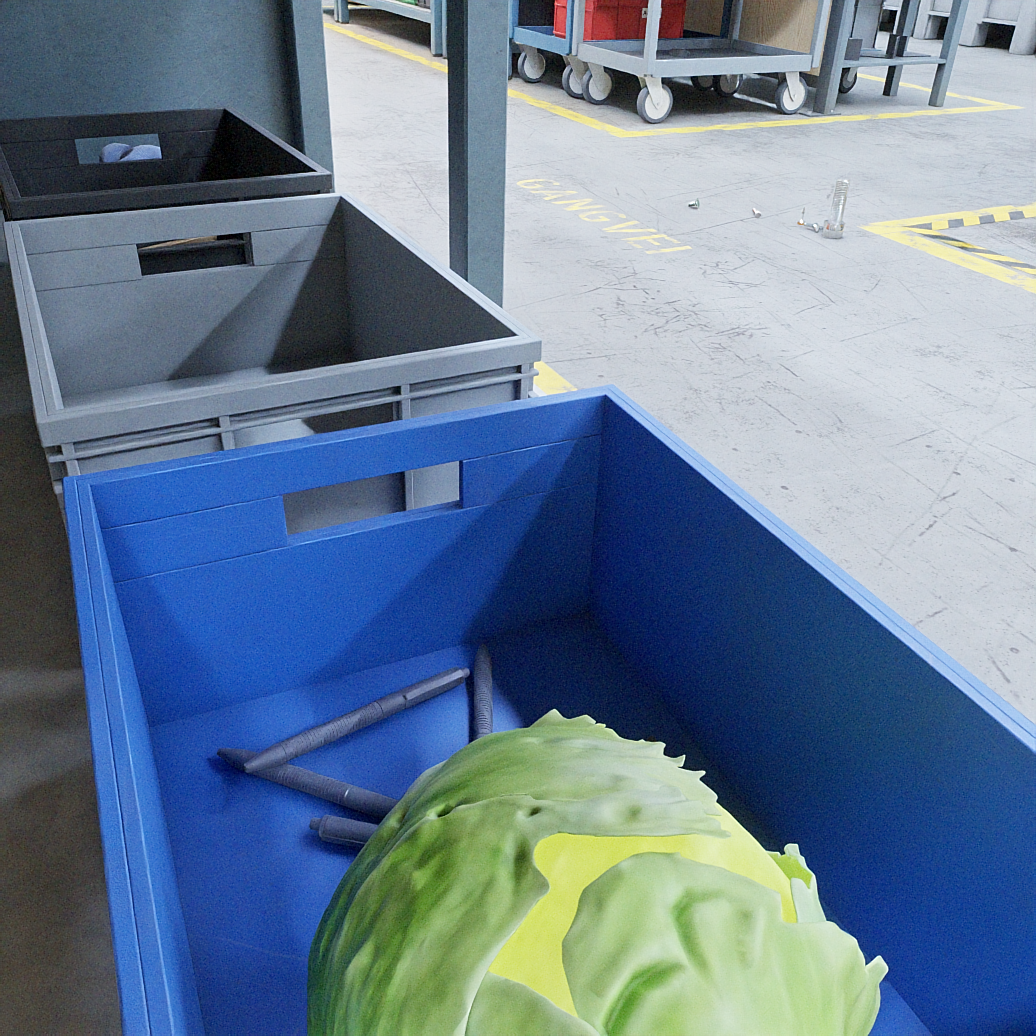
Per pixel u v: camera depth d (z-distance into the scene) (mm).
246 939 429
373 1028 246
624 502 557
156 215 840
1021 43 5067
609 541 585
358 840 467
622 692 572
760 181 2489
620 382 1404
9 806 502
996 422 1330
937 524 1100
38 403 519
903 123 3263
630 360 1473
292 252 910
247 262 980
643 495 535
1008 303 1749
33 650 605
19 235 769
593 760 288
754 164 2656
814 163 2690
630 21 3483
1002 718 337
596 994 231
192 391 538
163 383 912
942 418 1335
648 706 562
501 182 1054
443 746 531
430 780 324
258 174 1184
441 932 252
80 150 1479
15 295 656
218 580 506
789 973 244
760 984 234
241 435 829
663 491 514
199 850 468
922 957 397
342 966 262
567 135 2914
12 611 637
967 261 1956
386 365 578
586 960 237
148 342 891
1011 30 6235
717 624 491
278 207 884
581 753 292
